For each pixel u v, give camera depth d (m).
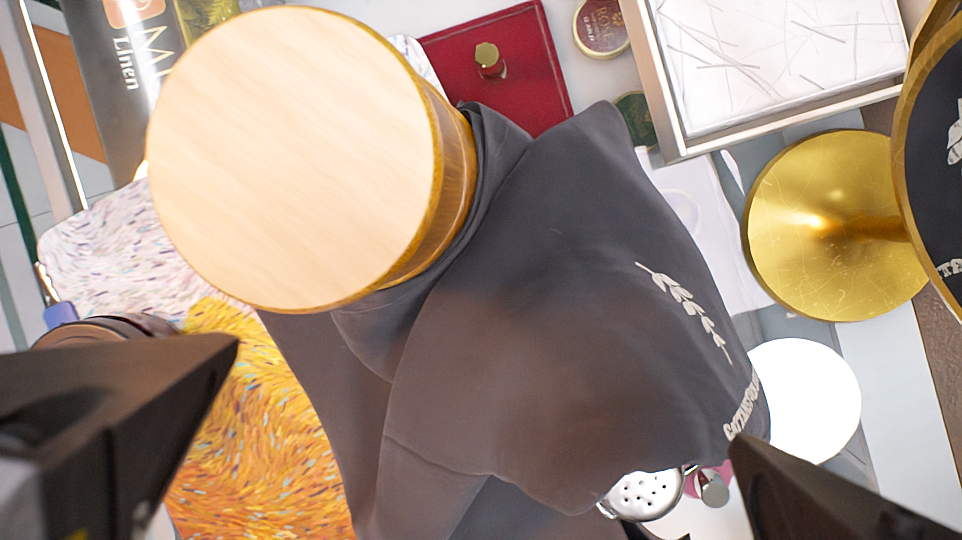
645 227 0.306
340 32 0.190
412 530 0.305
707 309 0.296
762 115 0.339
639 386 0.227
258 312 0.383
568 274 0.276
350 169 0.192
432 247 0.237
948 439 0.375
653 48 0.316
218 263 0.199
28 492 0.064
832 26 0.319
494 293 0.286
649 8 0.331
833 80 0.321
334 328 0.376
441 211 0.216
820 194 0.347
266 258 0.197
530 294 0.273
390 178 0.191
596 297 0.270
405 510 0.304
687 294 0.293
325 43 0.190
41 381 0.088
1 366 0.090
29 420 0.080
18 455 0.068
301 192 0.194
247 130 0.195
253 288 0.198
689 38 0.327
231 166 0.196
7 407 0.078
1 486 0.061
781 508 0.116
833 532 0.101
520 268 0.291
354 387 0.375
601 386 0.231
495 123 0.307
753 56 0.324
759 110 0.326
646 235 0.304
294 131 0.193
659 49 0.337
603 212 0.306
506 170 0.317
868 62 0.318
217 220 0.198
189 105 0.196
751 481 0.127
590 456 0.214
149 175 0.199
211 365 0.115
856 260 0.343
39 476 0.065
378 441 0.372
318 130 0.192
